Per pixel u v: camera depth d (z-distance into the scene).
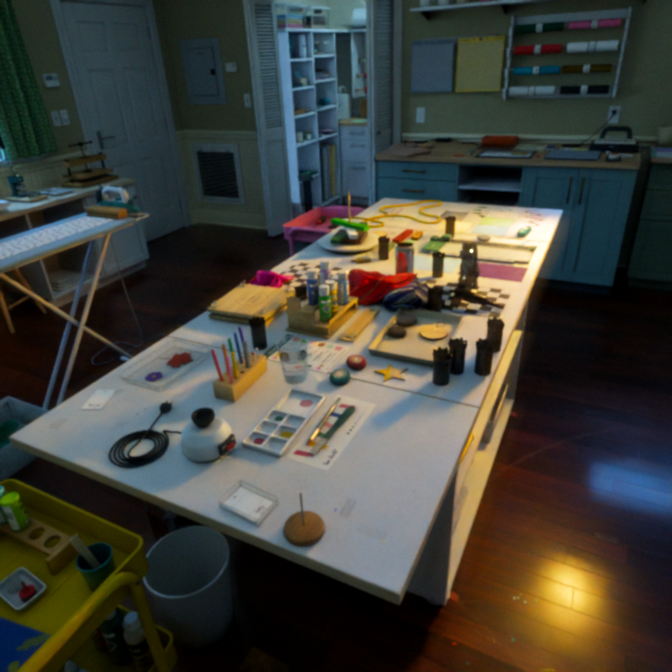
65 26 4.069
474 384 1.230
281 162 4.990
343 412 1.148
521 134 3.984
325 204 5.813
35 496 1.102
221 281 4.211
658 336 3.094
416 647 1.554
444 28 3.905
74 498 2.163
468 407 1.153
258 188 5.278
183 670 1.529
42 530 1.046
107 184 4.058
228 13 4.611
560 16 3.550
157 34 4.864
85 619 0.830
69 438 1.127
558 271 3.636
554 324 3.290
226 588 1.549
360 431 1.099
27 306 3.958
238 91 4.902
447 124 4.194
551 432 2.380
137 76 4.769
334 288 1.469
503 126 4.017
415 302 1.560
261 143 4.761
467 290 1.569
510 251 1.975
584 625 1.587
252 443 1.076
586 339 3.105
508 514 1.977
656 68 3.451
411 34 4.024
